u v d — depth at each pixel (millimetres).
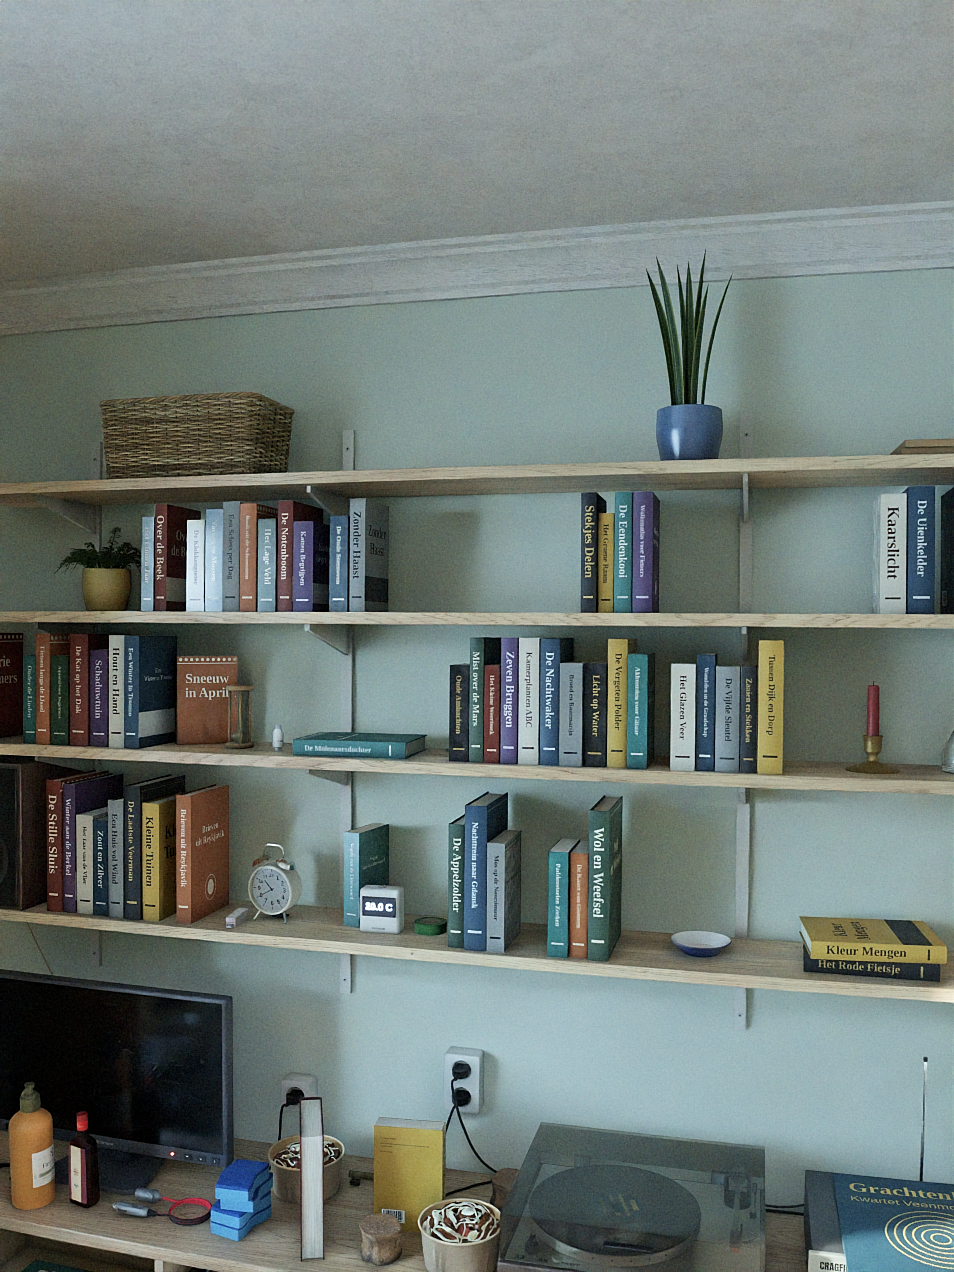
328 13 1294
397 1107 2202
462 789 2163
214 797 2169
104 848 2122
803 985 1770
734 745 1814
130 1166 2114
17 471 2420
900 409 1952
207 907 2142
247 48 1375
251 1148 2226
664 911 2064
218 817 2186
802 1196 2001
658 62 1405
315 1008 2246
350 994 2226
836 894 1985
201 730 2188
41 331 2393
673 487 2002
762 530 2015
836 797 1984
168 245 2107
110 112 1547
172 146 1664
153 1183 2072
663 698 2063
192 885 2084
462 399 2159
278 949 2266
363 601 1980
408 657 2190
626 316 2076
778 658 1791
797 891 2002
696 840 2048
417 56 1396
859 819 1974
